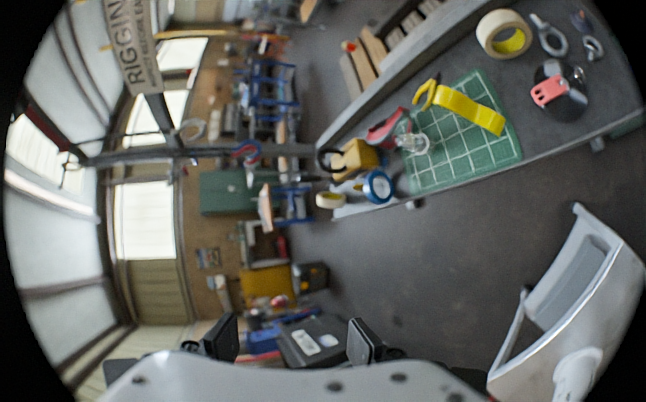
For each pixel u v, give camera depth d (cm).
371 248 156.8
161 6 249.2
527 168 53.1
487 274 70.6
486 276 70.9
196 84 416.1
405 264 123.5
